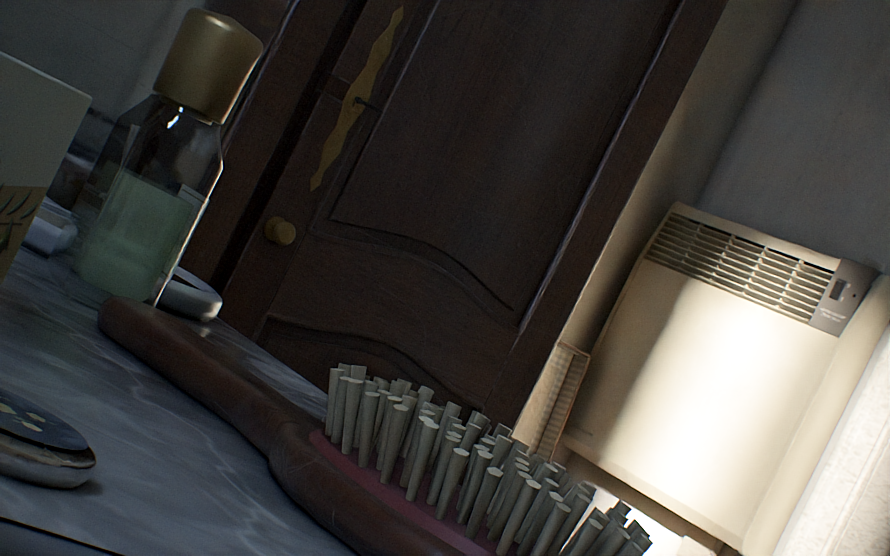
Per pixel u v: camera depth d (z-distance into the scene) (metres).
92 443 0.322
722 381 2.853
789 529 2.751
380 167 2.109
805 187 3.012
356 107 2.065
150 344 0.455
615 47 2.251
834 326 2.715
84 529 0.257
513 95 2.185
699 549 2.856
